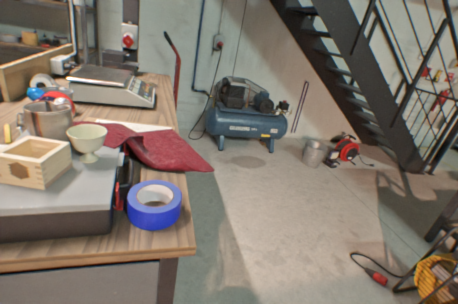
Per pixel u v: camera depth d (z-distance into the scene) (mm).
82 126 552
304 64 3225
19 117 765
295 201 2277
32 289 473
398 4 3163
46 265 425
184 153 818
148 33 2608
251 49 2962
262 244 1737
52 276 470
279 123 2985
